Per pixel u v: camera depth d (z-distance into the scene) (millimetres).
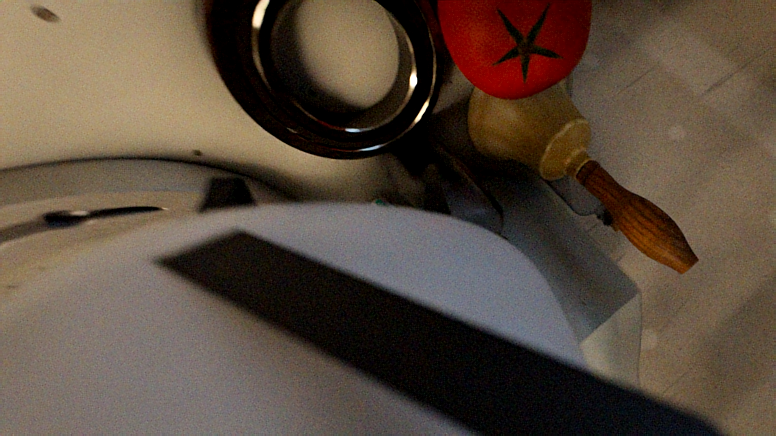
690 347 611
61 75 86
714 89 760
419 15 121
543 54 123
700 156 716
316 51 119
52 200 93
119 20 86
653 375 601
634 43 808
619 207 180
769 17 808
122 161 105
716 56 785
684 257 170
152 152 110
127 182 104
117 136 101
